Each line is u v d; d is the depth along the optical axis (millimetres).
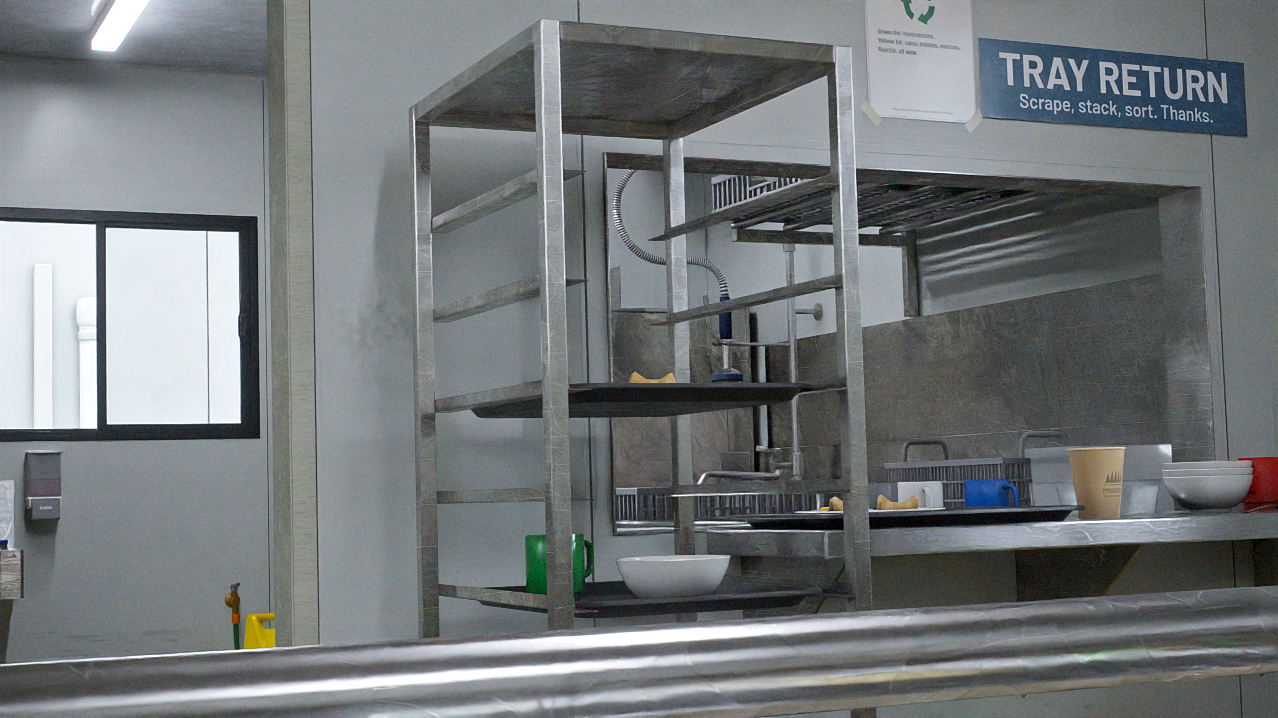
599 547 2783
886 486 3488
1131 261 3735
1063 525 2698
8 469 6697
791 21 3003
